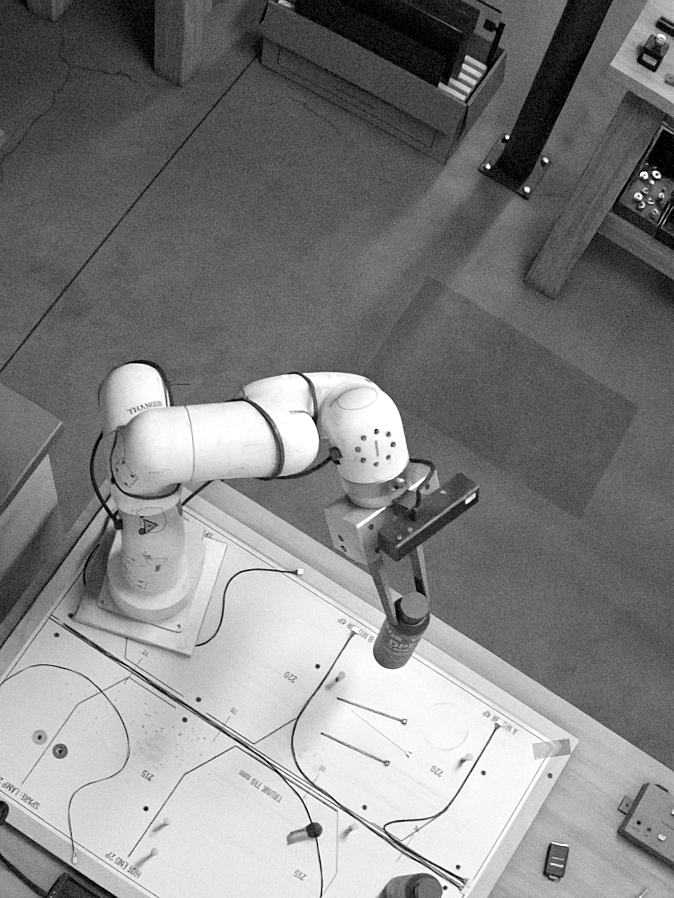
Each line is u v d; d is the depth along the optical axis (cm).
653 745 259.7
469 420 281.2
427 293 290.5
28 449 182.9
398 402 282.4
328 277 291.6
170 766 172.0
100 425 280.7
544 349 286.6
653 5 211.7
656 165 266.9
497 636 266.9
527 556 272.0
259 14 314.8
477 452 279.0
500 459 278.6
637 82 206.2
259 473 126.8
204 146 302.1
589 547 272.6
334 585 179.4
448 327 288.0
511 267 292.8
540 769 171.6
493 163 300.6
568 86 261.2
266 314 288.7
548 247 273.9
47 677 175.5
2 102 306.2
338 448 128.2
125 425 132.4
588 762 173.6
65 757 172.3
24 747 172.7
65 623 177.7
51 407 281.9
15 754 172.4
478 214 297.1
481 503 275.5
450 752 172.4
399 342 286.8
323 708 174.3
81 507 275.2
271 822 169.7
